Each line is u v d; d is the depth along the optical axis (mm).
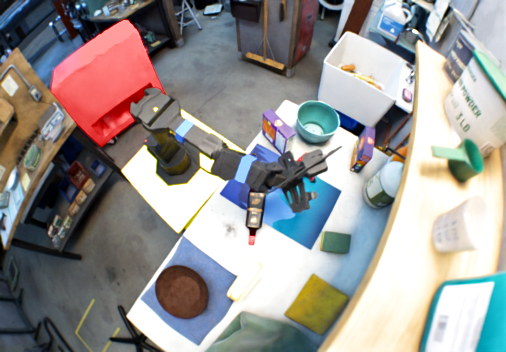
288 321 536
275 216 685
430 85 277
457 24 480
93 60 1105
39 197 832
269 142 807
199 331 520
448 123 240
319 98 1364
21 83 645
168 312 506
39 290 1147
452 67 269
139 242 1490
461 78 200
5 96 555
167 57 2488
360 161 674
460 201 185
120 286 1317
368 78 1366
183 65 2376
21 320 828
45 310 1053
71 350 892
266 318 513
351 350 130
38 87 795
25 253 1308
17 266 1198
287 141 678
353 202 698
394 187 532
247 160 416
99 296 1253
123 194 1667
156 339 496
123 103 1966
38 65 3382
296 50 1931
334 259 618
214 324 533
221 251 641
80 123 1383
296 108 877
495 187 187
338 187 724
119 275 1358
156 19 2244
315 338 503
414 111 263
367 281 165
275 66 2045
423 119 241
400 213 186
